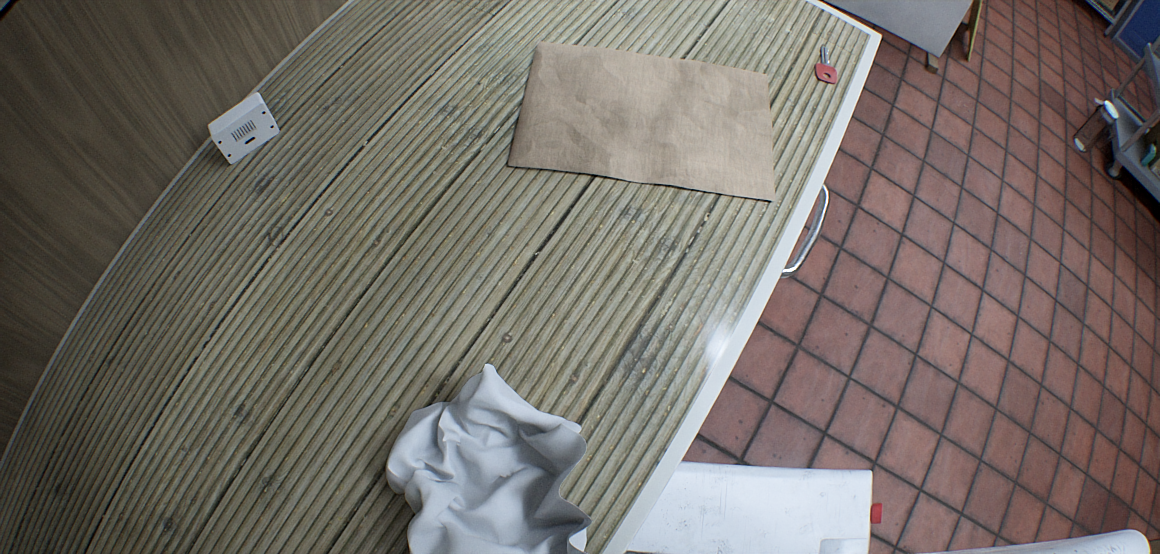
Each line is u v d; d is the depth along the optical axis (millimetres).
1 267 312
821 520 895
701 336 409
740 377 1384
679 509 910
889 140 1680
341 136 476
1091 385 1346
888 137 1682
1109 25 2031
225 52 453
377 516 358
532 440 355
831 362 1396
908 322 1437
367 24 533
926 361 1395
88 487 349
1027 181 1643
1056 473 1246
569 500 365
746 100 489
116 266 428
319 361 399
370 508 360
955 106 1758
